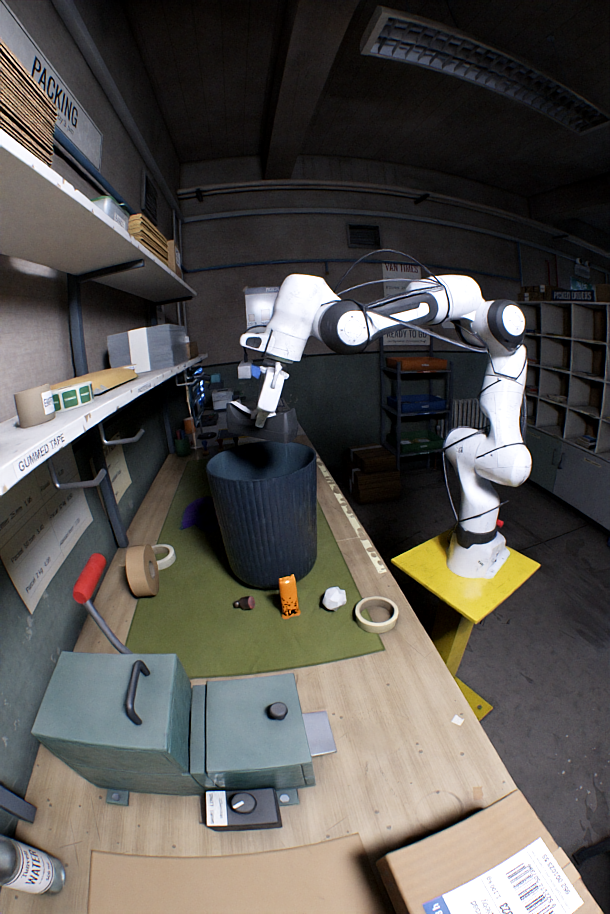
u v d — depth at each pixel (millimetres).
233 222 2603
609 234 3058
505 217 2791
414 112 1622
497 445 735
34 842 189
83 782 321
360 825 299
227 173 2403
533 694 1144
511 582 822
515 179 2429
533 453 2985
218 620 733
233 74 1176
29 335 600
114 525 989
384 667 587
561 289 2371
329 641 664
